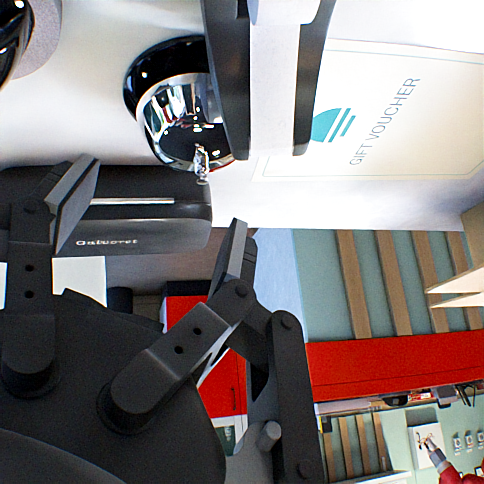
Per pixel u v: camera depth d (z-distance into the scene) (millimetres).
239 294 153
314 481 115
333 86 270
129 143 301
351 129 314
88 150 303
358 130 316
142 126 244
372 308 1494
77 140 292
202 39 222
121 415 102
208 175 352
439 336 1510
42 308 114
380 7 218
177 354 120
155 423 111
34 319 108
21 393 102
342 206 435
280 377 135
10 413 98
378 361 1410
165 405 115
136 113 247
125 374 107
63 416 103
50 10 184
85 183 171
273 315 153
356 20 225
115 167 321
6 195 297
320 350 1364
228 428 2991
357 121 306
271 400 134
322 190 398
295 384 136
